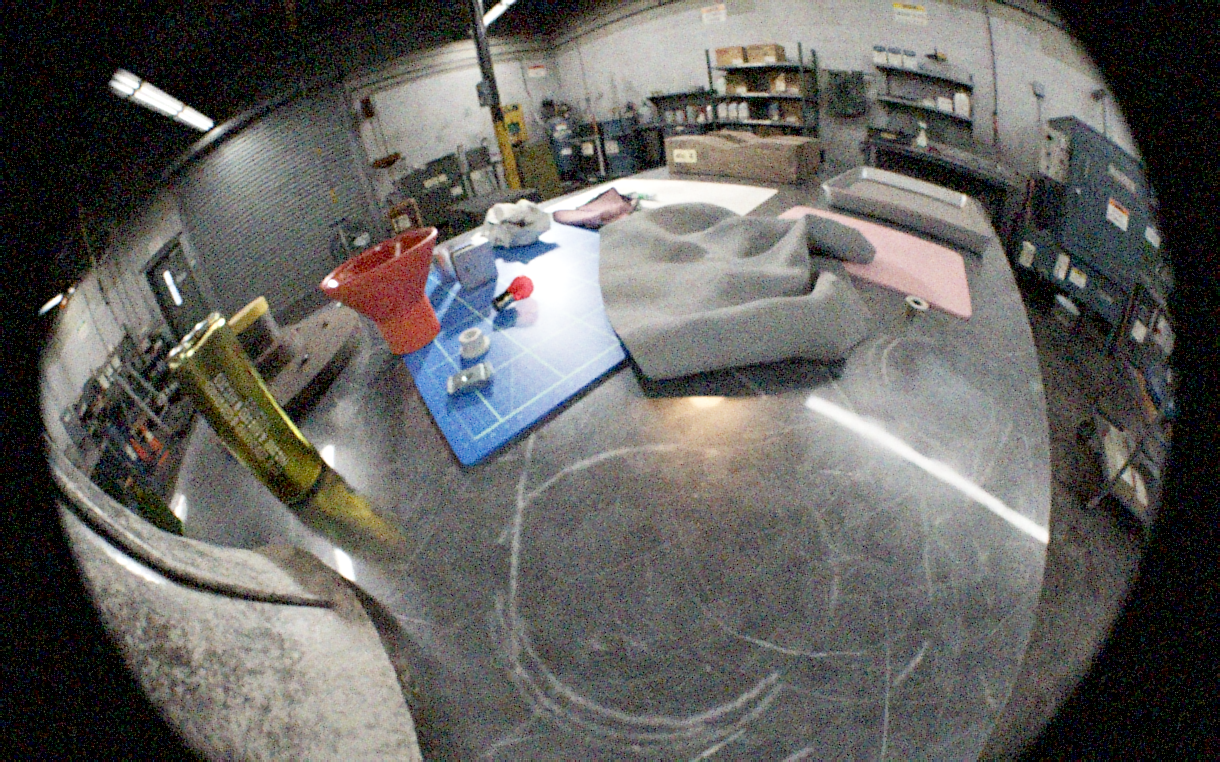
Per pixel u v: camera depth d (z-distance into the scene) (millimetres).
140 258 1636
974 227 381
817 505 137
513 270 403
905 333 215
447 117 4541
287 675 50
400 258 230
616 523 151
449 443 204
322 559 140
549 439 197
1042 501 80
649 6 3241
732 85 3095
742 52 2693
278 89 2275
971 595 74
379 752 51
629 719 82
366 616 105
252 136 2508
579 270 368
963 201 486
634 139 4338
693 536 140
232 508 165
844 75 2224
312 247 3977
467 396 233
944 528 104
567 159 5651
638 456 179
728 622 107
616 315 270
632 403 209
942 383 169
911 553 103
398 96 3842
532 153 3579
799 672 83
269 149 2815
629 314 267
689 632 107
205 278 2752
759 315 203
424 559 143
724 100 3522
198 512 157
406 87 3842
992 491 104
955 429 141
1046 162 772
